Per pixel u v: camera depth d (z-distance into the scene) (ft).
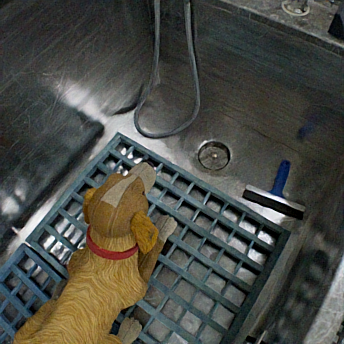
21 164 2.076
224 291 2.105
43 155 2.236
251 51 2.136
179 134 2.896
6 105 1.716
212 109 3.015
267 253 2.315
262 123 2.714
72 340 1.579
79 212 2.468
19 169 2.083
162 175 2.697
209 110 3.011
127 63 2.562
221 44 2.259
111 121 2.824
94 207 1.540
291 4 1.807
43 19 1.624
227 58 2.340
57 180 2.552
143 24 2.459
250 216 2.386
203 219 2.482
